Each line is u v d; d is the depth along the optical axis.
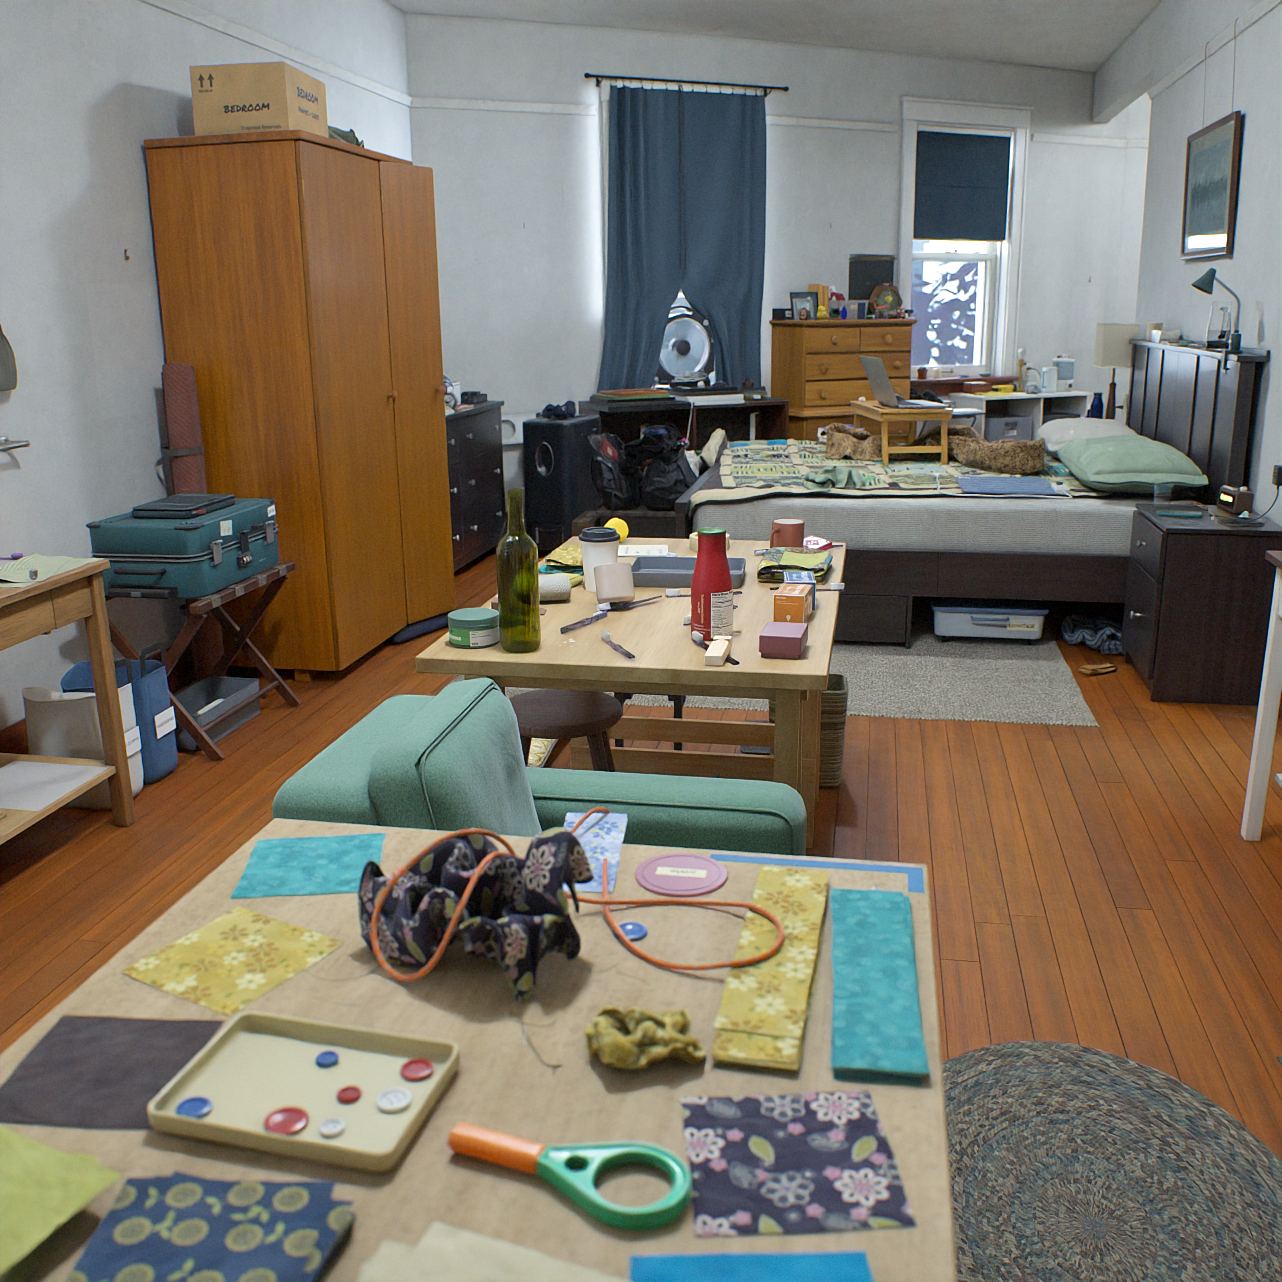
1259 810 3.082
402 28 6.300
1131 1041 2.272
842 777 3.580
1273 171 4.303
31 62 3.543
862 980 0.901
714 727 3.367
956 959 2.576
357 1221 0.677
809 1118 0.760
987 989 2.460
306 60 5.242
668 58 6.937
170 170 4.098
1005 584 4.724
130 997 0.903
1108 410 6.504
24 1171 0.686
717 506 4.904
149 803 3.450
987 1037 2.297
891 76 7.525
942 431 5.685
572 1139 0.745
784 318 7.289
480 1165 0.722
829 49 7.316
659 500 5.388
